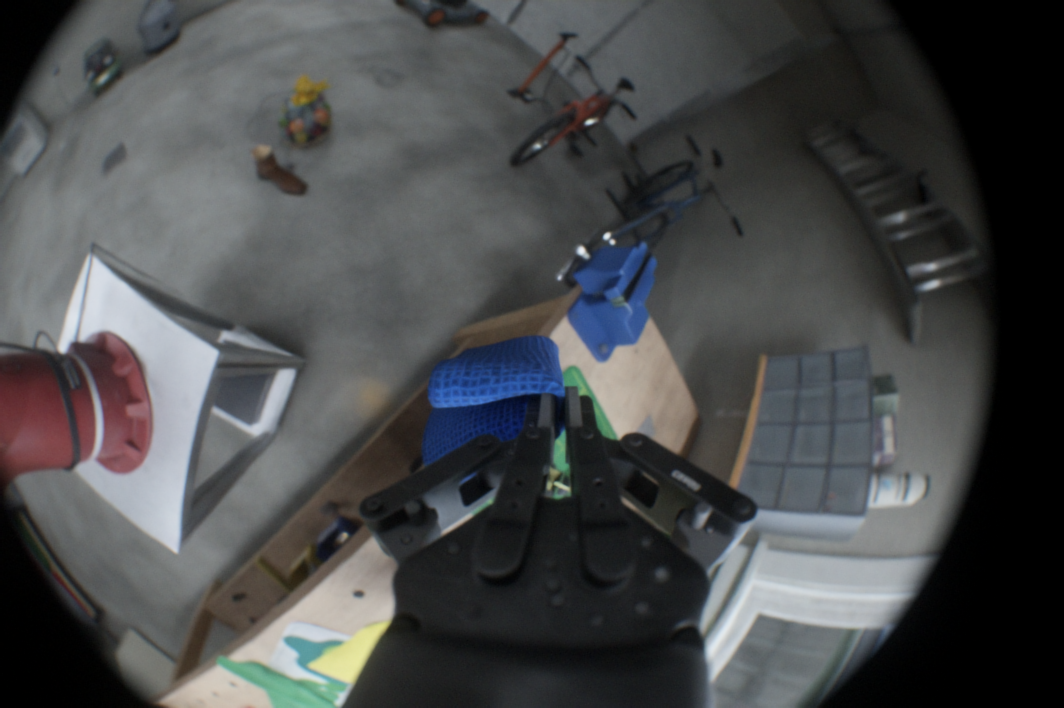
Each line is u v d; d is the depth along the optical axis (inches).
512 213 64.38
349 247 47.79
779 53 30.83
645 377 23.28
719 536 1.99
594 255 18.96
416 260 52.94
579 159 79.89
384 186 52.17
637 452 3.46
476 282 57.62
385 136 53.64
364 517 2.89
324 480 39.50
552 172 73.04
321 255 45.40
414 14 63.67
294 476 37.38
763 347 27.37
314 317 43.59
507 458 4.11
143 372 8.28
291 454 38.00
